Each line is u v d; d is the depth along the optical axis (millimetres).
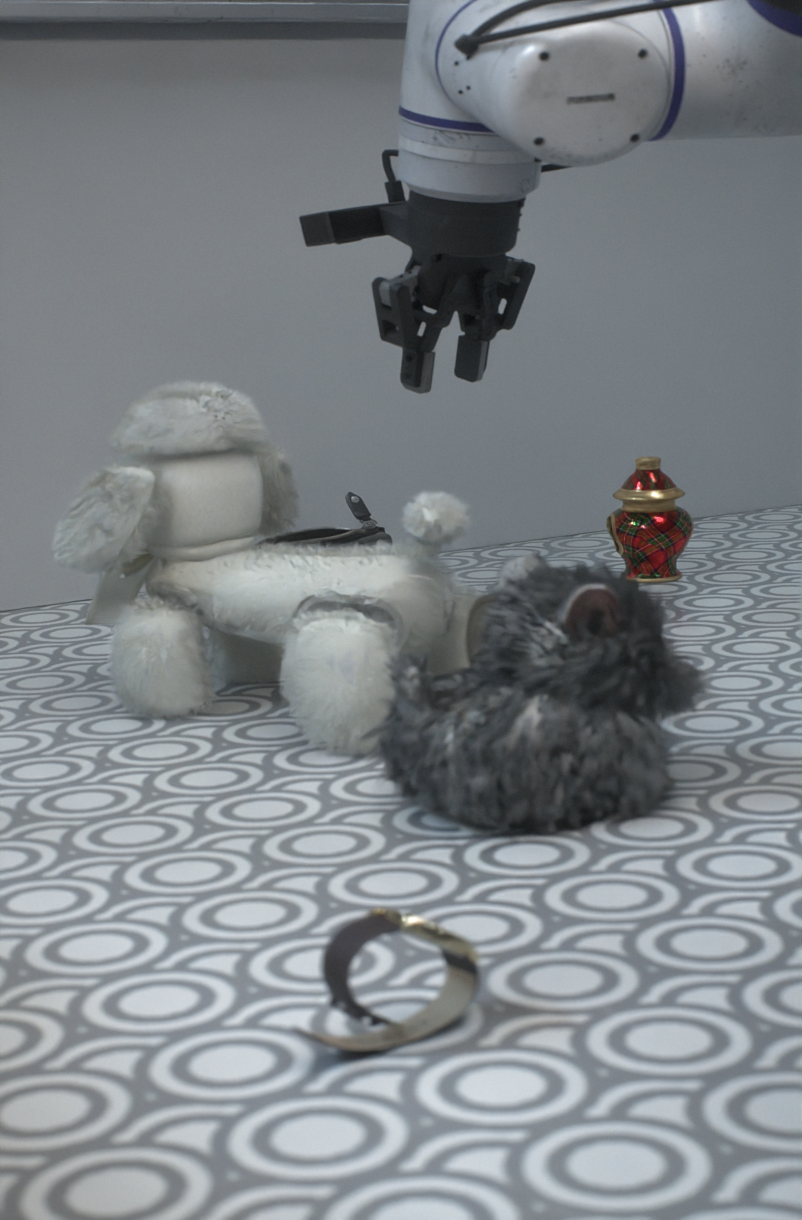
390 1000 841
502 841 1041
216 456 1303
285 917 944
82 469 1701
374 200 1770
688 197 1925
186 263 1702
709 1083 751
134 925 942
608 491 1962
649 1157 696
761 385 2020
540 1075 764
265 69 1694
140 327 1696
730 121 1196
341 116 1736
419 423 1845
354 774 1174
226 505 1308
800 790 1107
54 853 1052
